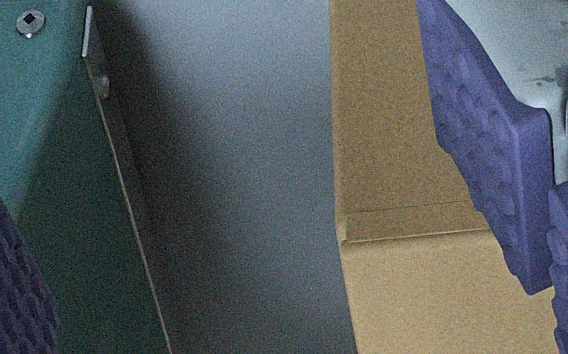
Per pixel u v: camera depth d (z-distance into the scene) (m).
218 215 0.402
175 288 0.435
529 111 0.103
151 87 0.354
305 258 0.421
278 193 0.393
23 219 0.277
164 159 0.379
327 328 0.456
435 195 0.204
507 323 0.217
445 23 0.113
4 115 0.288
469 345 0.223
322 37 0.338
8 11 0.307
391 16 0.228
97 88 0.315
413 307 0.213
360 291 0.209
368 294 0.210
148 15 0.332
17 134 0.285
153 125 0.367
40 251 0.288
